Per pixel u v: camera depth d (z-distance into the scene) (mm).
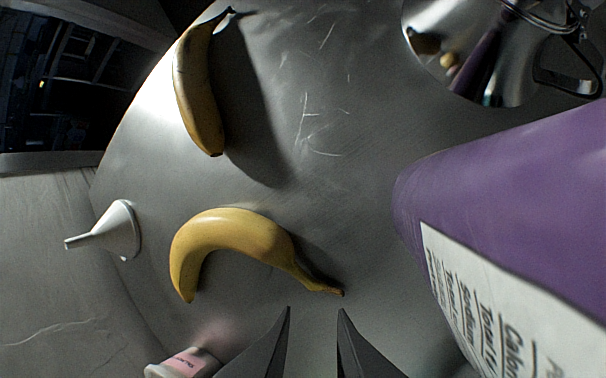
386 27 141
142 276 277
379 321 170
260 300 207
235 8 181
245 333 220
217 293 225
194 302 241
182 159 219
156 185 239
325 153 170
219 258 217
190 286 212
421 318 158
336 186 171
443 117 138
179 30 1249
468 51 98
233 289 216
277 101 178
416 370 162
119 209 255
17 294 135
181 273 198
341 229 173
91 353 196
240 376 68
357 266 172
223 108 196
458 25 88
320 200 176
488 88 110
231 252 210
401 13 132
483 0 58
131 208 265
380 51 146
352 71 155
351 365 83
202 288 232
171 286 253
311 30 161
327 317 185
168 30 1104
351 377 80
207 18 193
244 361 77
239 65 186
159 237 248
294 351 202
